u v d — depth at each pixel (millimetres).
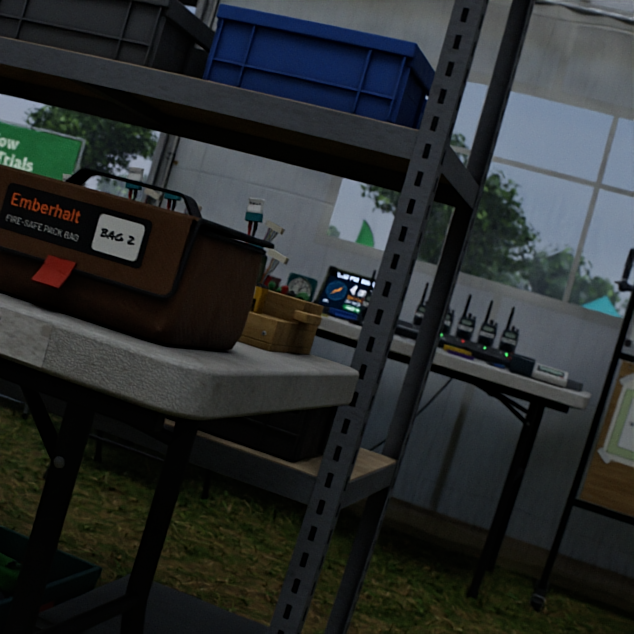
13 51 1748
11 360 958
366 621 3071
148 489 3974
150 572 1386
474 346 4092
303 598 1544
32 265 1026
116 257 983
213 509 3906
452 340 4122
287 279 4708
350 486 1596
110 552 3057
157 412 967
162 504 1377
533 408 3605
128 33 1716
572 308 4274
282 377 1094
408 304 4518
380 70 1566
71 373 933
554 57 4323
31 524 3108
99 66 1691
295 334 1376
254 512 4043
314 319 1372
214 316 1043
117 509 3559
